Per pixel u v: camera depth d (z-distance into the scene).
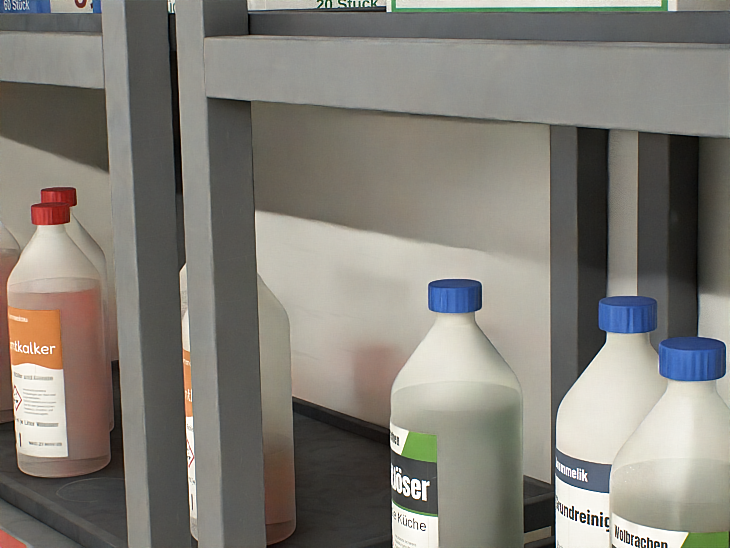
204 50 1.036
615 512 0.893
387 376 1.704
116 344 2.016
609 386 0.994
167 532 1.191
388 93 0.883
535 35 0.835
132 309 1.160
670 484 0.862
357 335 1.740
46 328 1.514
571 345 1.410
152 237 1.153
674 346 0.881
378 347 1.711
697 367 0.872
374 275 1.701
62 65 1.205
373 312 1.711
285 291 1.846
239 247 1.072
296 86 0.955
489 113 0.816
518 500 1.089
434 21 0.901
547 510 1.412
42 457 1.538
